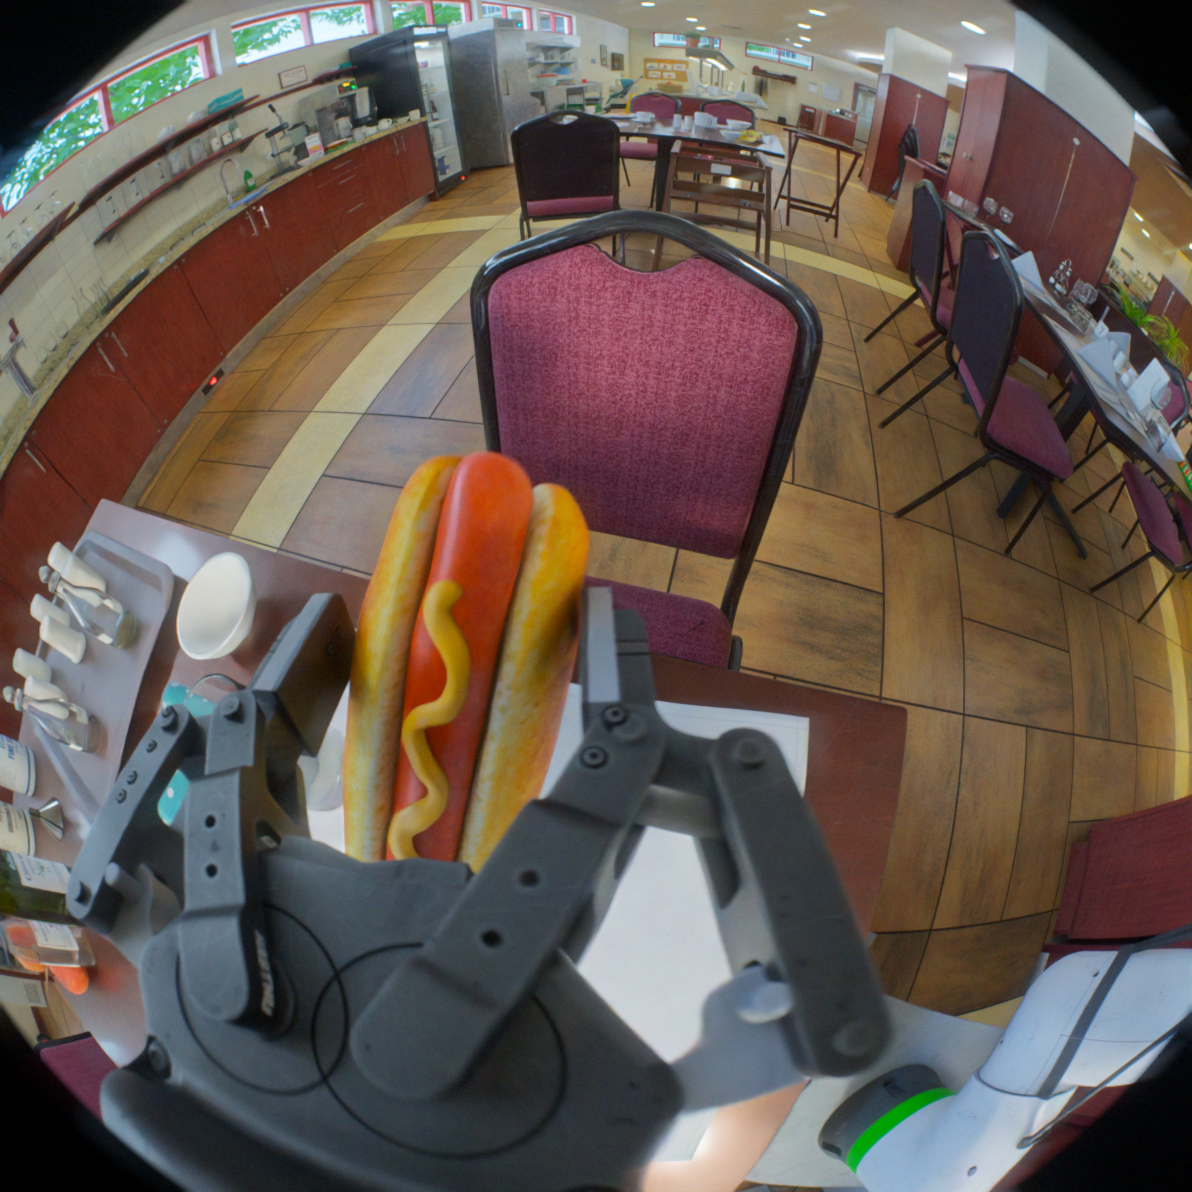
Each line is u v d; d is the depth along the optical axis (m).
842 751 0.323
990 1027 0.219
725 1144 0.169
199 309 1.441
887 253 2.367
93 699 0.345
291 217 1.692
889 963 0.761
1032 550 1.259
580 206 1.520
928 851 0.885
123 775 0.055
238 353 1.899
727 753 0.070
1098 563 1.227
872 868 0.280
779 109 6.442
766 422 0.490
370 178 2.080
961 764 0.975
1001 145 0.748
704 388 0.477
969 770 0.964
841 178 3.676
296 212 1.703
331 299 2.119
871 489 1.366
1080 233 0.840
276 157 1.501
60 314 0.773
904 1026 0.259
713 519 0.615
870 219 2.811
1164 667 0.968
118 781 0.053
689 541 0.656
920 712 1.051
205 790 0.053
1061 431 1.117
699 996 0.248
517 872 0.050
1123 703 0.952
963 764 0.974
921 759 0.996
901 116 2.244
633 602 0.698
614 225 0.371
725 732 0.074
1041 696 1.025
